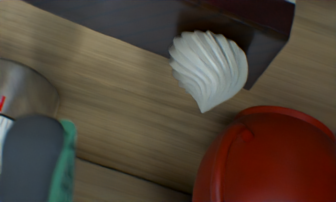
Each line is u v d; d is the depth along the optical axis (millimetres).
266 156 521
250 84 450
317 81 516
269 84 533
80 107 622
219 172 497
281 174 516
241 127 519
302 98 536
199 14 410
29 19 542
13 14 542
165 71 552
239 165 524
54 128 175
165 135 624
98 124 637
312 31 477
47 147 172
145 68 555
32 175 168
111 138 651
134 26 433
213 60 410
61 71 586
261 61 430
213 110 577
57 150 172
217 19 410
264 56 425
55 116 645
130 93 587
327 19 465
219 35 415
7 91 579
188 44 412
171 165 663
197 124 598
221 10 406
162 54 448
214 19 410
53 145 172
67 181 174
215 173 498
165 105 588
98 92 597
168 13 416
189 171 663
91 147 673
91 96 605
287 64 510
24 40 565
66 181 174
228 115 577
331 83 514
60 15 441
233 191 520
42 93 591
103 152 675
